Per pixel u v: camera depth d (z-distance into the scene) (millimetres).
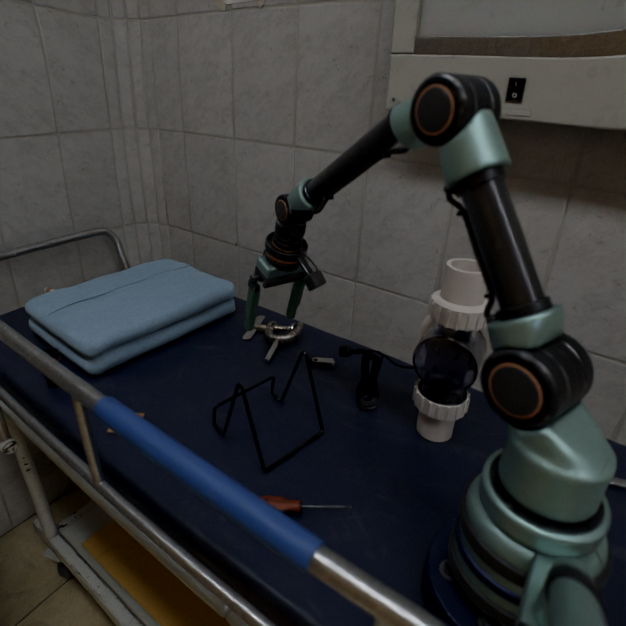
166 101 1286
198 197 1343
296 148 1077
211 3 1078
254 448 719
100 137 1308
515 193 822
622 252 749
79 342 844
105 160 1342
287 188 1131
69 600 1237
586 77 632
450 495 649
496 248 389
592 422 391
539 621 334
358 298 1114
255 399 830
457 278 623
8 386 857
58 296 996
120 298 996
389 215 988
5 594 1257
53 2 1105
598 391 848
